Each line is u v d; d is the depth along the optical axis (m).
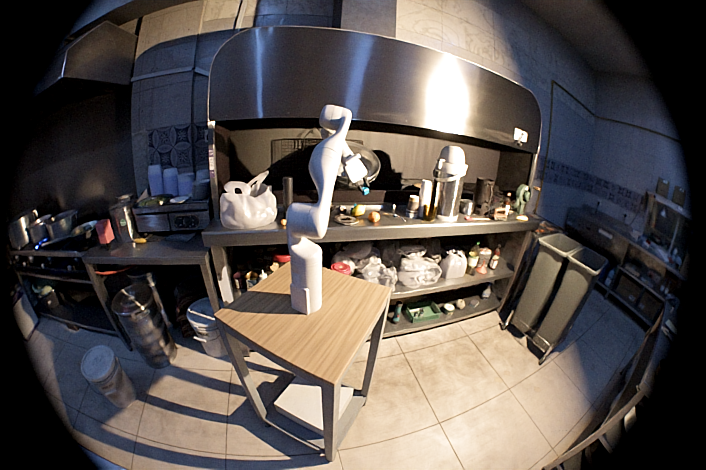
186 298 1.392
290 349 0.576
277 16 1.150
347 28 0.984
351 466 0.818
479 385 1.258
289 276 0.892
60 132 0.873
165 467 0.548
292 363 0.535
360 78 1.068
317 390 1.042
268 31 0.867
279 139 1.501
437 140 1.747
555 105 1.872
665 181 1.002
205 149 1.412
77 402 0.542
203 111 1.306
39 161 0.827
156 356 1.114
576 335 1.489
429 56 1.076
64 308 1.087
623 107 1.510
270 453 0.839
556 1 0.953
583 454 0.422
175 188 1.314
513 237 1.848
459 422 1.025
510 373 1.301
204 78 1.213
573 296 1.118
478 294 2.075
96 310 1.269
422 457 0.847
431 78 1.134
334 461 0.842
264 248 1.761
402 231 1.268
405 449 0.905
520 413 0.977
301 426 0.917
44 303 0.899
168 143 1.284
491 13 1.346
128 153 1.230
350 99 1.104
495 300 1.977
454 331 1.769
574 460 0.425
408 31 1.364
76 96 0.833
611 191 2.084
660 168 1.103
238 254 1.689
